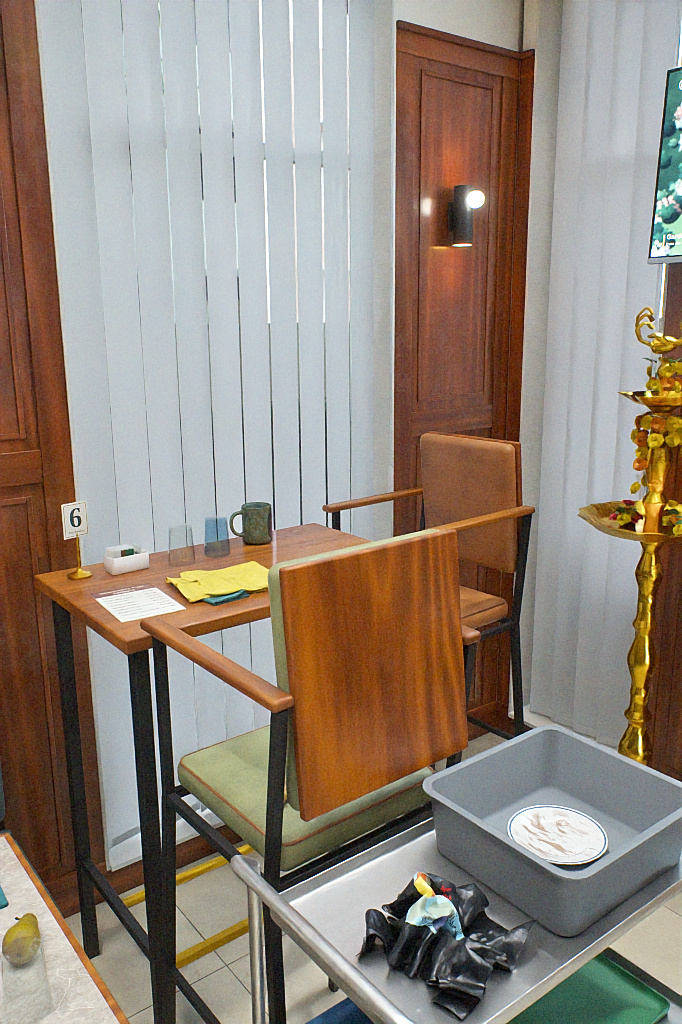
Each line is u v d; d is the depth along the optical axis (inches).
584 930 52.09
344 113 108.64
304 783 54.81
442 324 121.93
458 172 118.66
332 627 55.32
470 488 109.21
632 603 123.51
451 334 123.37
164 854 71.07
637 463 97.44
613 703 128.50
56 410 89.49
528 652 142.44
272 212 104.17
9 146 82.49
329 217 109.55
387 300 115.64
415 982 48.15
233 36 96.80
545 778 67.31
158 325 98.07
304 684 54.21
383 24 108.49
